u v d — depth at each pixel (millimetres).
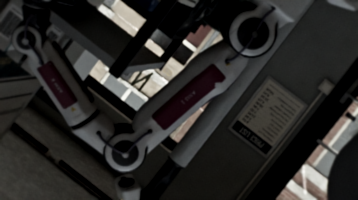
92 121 2144
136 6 3290
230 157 6440
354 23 6296
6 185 4751
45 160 5625
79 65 3230
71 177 5680
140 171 6518
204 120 2357
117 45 3126
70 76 2132
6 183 4778
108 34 3227
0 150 5198
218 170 6454
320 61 6335
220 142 6443
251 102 6398
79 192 5514
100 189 5880
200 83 2143
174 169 2377
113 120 6522
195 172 6473
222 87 2164
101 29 3219
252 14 2111
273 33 2128
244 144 6424
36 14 2072
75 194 5425
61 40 3264
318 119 6370
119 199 2385
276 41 2329
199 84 2143
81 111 2139
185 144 2366
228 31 2124
